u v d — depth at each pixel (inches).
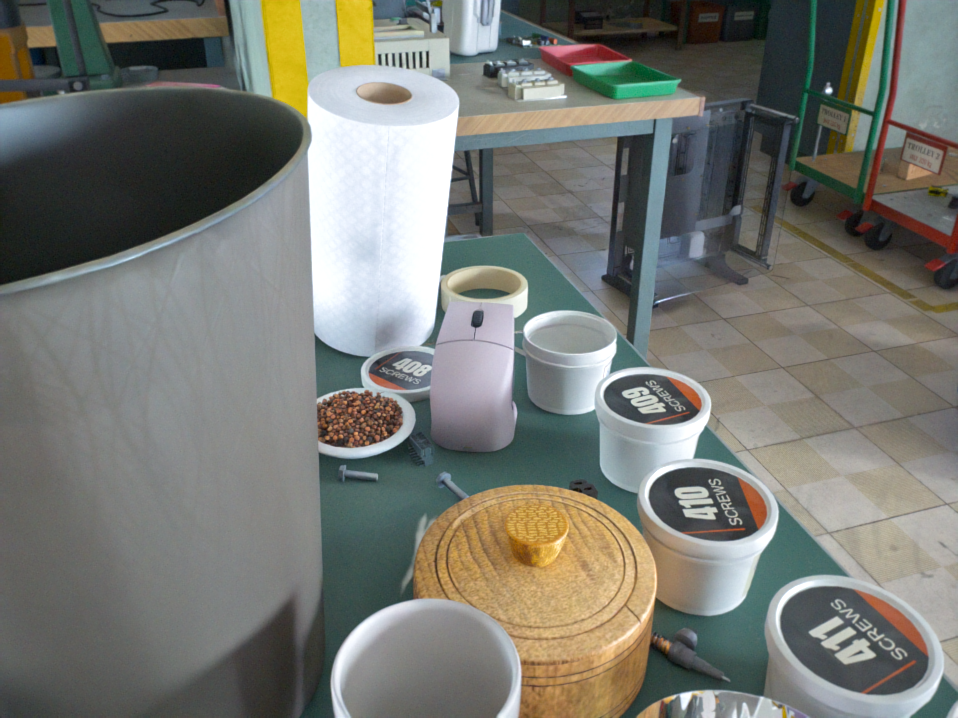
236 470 13.25
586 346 29.43
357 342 30.81
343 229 28.03
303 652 17.33
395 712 16.48
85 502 11.38
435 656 16.22
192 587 13.48
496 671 15.50
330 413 26.19
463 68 76.19
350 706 15.09
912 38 130.50
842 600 17.56
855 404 85.65
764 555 22.25
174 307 10.98
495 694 15.73
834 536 68.80
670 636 19.92
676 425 22.94
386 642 15.71
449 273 35.48
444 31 79.89
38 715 14.25
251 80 59.64
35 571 11.75
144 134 17.97
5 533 11.18
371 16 38.73
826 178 126.37
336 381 29.87
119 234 18.51
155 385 11.22
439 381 25.49
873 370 91.41
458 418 25.32
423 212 28.10
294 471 15.13
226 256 11.56
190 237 10.79
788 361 93.14
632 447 23.58
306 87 39.38
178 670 14.26
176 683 14.41
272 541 14.86
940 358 93.57
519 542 17.36
